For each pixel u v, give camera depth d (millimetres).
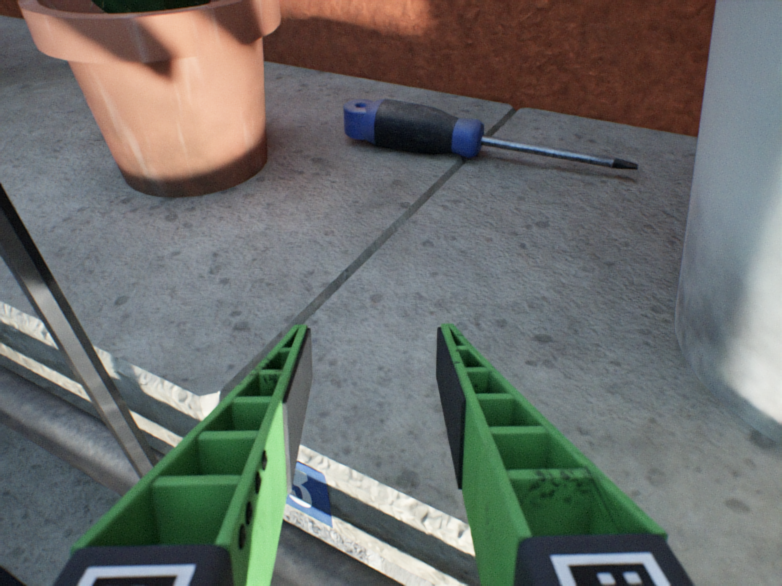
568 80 454
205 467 114
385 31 505
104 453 237
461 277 300
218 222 345
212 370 251
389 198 365
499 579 97
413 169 395
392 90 512
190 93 327
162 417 263
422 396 239
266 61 580
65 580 76
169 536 100
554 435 113
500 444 116
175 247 325
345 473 213
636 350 257
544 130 442
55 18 289
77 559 80
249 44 342
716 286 215
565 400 236
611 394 238
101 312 283
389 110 398
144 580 76
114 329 273
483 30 464
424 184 378
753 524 193
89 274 307
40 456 578
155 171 357
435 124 391
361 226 340
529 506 102
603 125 447
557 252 317
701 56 402
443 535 200
